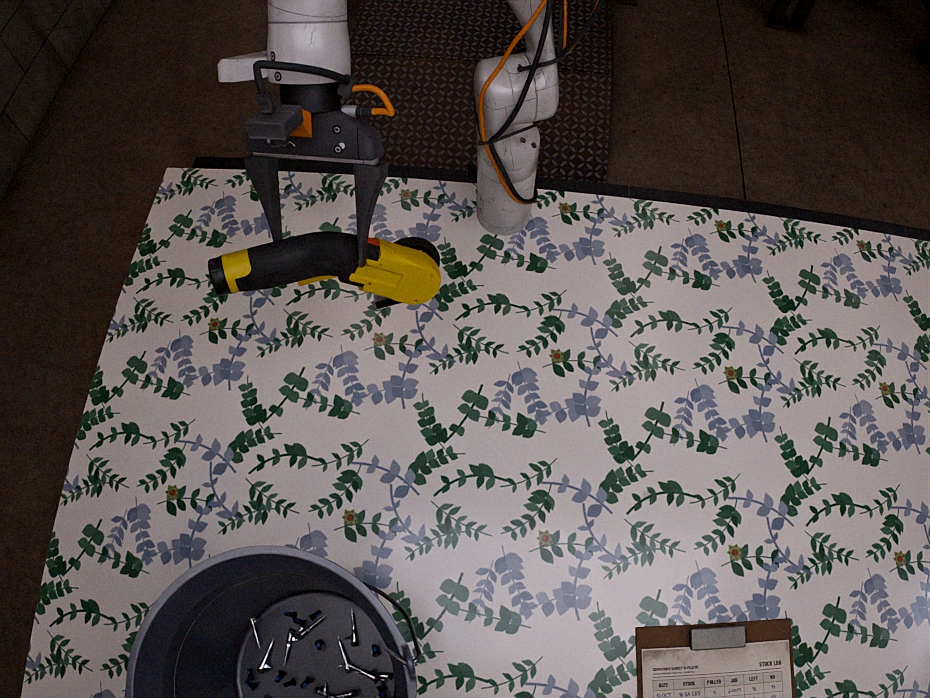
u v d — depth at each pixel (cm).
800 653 80.0
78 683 77.7
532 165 89.6
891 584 83.1
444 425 92.4
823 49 239.3
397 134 214.4
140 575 83.8
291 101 52.4
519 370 95.5
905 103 229.4
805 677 78.8
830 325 98.6
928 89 233.6
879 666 78.8
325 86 52.3
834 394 94.1
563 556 85.5
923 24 250.9
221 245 103.8
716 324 98.5
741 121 221.8
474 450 91.0
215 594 67.0
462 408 93.3
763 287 101.0
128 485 88.6
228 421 92.4
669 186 209.8
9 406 180.0
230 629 76.3
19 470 172.4
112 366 95.6
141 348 96.8
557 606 83.0
